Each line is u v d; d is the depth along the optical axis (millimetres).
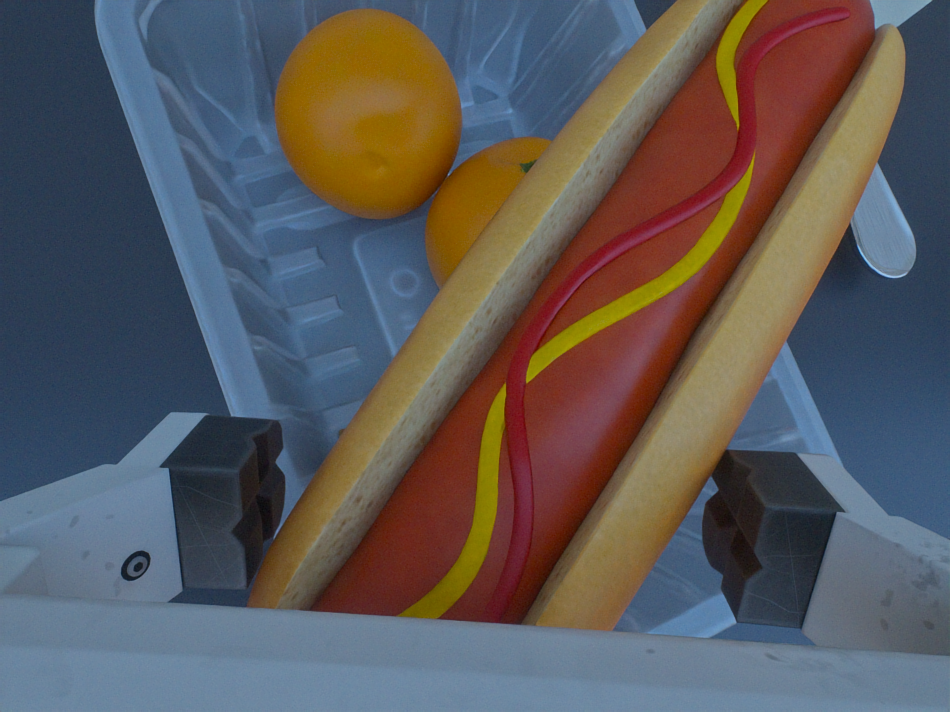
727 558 91
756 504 83
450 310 93
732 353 90
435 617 77
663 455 85
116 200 189
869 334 239
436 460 87
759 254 95
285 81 163
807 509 81
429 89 161
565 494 85
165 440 86
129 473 78
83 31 196
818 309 236
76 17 197
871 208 234
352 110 155
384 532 85
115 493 75
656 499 85
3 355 174
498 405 87
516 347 90
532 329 91
